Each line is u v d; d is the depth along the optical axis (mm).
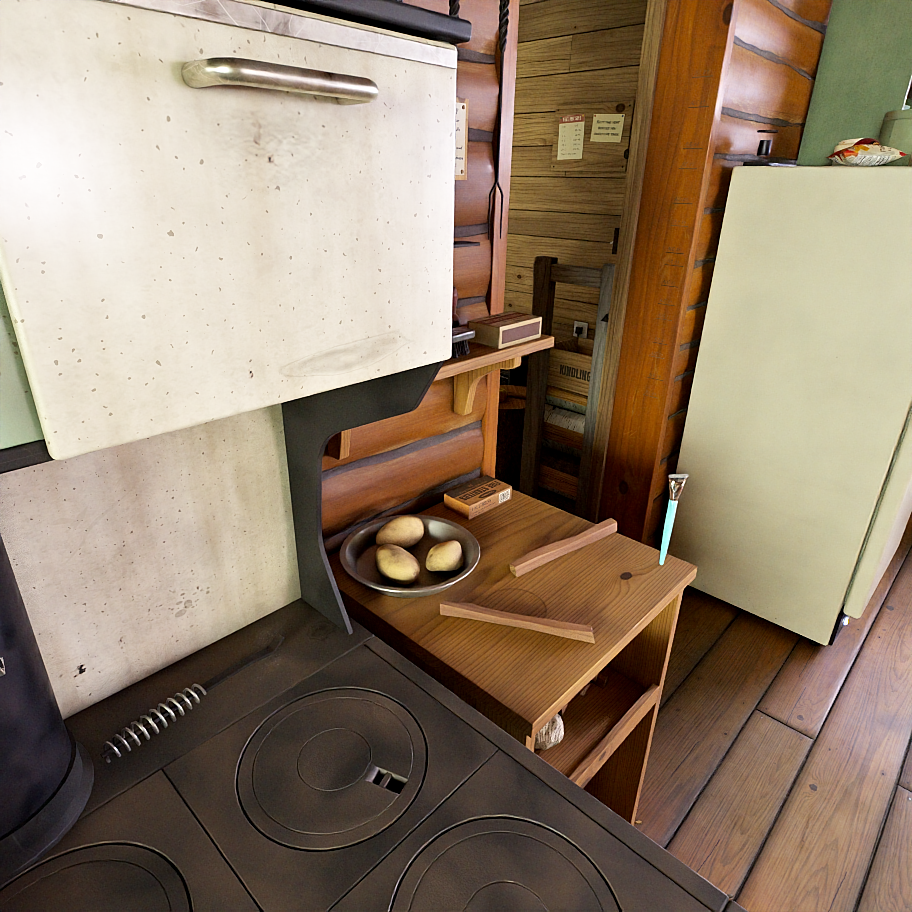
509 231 3568
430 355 530
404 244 473
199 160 347
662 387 1961
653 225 1830
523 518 1181
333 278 435
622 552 1079
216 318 382
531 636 876
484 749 677
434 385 1167
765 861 1371
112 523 675
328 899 534
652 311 1910
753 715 1748
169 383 373
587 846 581
